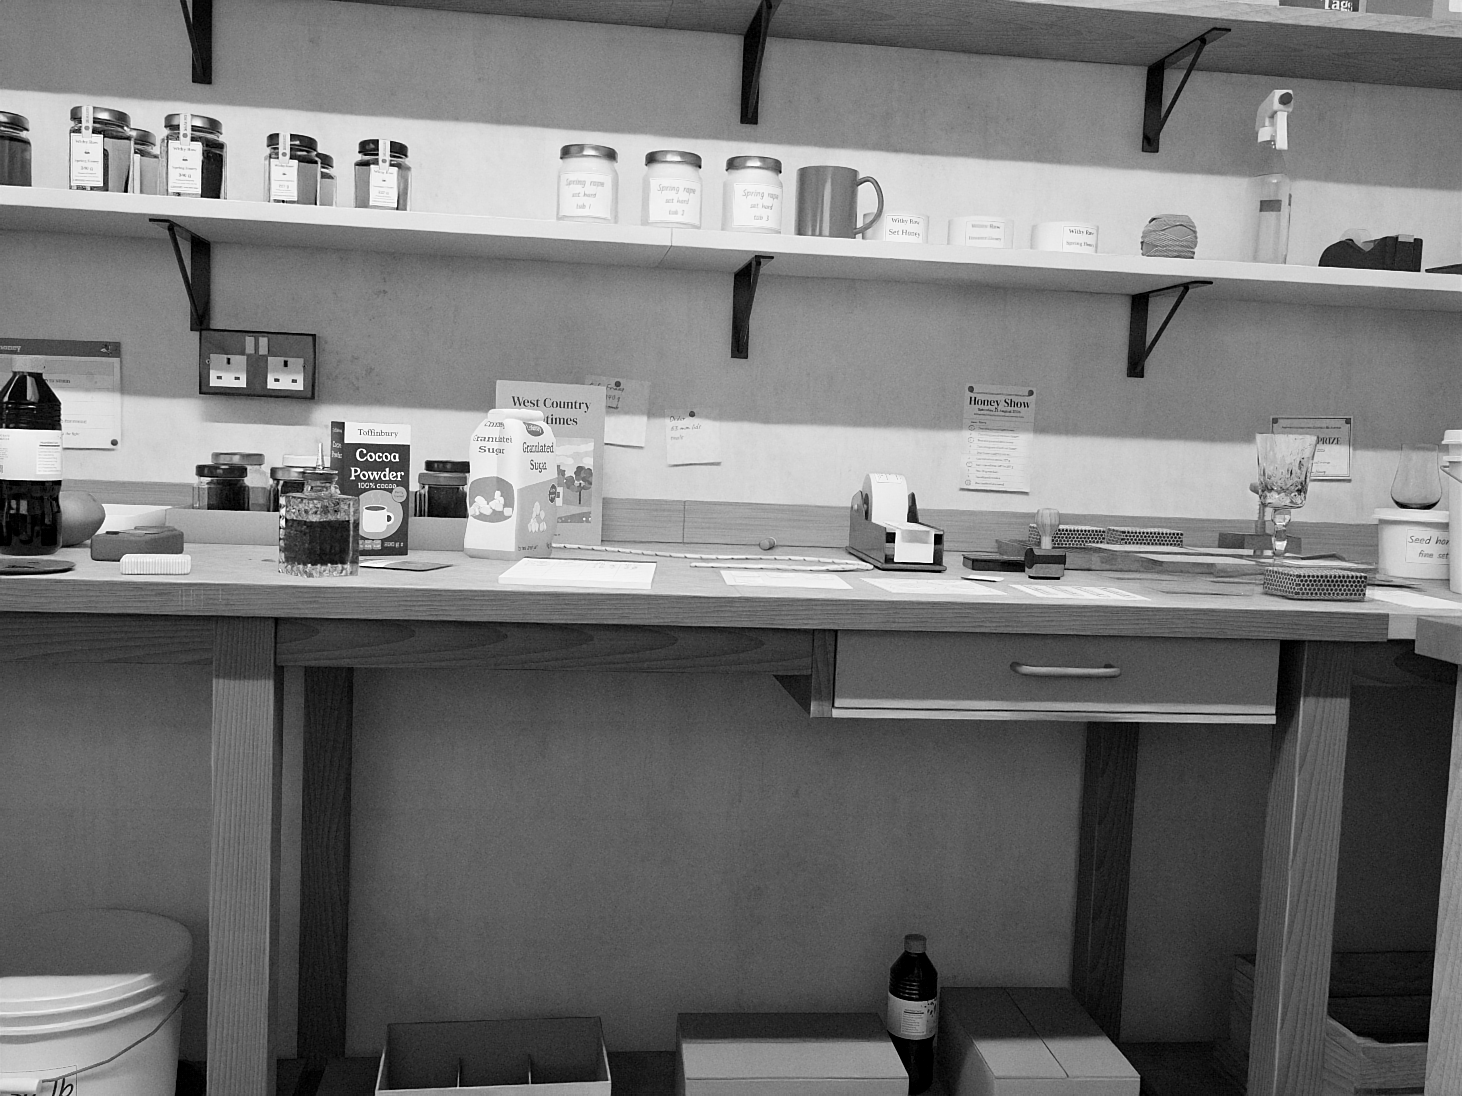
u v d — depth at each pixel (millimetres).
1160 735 2064
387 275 1861
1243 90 1996
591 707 1946
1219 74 1990
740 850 1992
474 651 1344
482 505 1574
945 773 2024
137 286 1821
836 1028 1723
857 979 2032
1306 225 2027
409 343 1872
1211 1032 2115
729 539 1934
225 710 1310
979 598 1385
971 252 1722
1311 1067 1491
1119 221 1989
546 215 1881
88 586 1250
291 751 1897
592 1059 1738
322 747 1823
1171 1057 1963
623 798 1963
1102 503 2020
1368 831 2121
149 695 1866
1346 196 2031
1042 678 1421
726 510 1930
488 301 1881
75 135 1600
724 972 2004
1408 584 1694
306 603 1277
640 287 1905
